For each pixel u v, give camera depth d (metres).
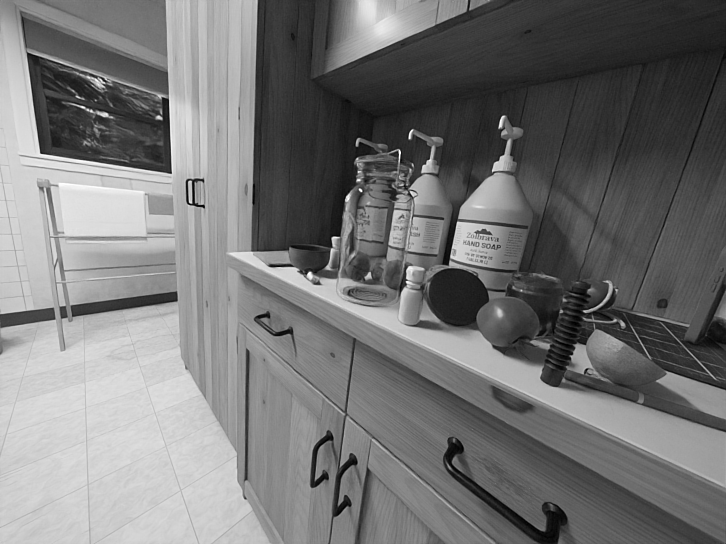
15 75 1.488
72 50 1.650
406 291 0.325
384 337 0.313
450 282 0.366
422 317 0.364
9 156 1.548
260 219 0.702
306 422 0.528
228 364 0.913
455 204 0.759
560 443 0.199
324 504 0.493
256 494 0.759
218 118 0.785
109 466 0.922
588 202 0.557
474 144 0.708
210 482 0.912
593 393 0.228
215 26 0.745
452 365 0.255
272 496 0.680
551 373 0.230
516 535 0.255
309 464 0.535
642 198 0.502
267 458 0.679
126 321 1.949
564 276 0.597
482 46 0.496
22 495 0.802
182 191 1.133
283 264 0.565
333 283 0.484
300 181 0.768
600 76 0.526
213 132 0.822
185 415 1.179
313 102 0.739
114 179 1.923
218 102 0.774
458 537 0.301
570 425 0.193
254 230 0.698
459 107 0.726
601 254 0.550
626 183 0.515
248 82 0.635
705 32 0.398
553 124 0.586
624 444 0.174
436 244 0.653
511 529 0.258
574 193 0.572
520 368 0.257
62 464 0.908
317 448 0.434
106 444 1.000
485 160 0.692
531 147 0.619
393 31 0.519
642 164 0.497
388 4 0.530
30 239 1.686
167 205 1.881
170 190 2.198
